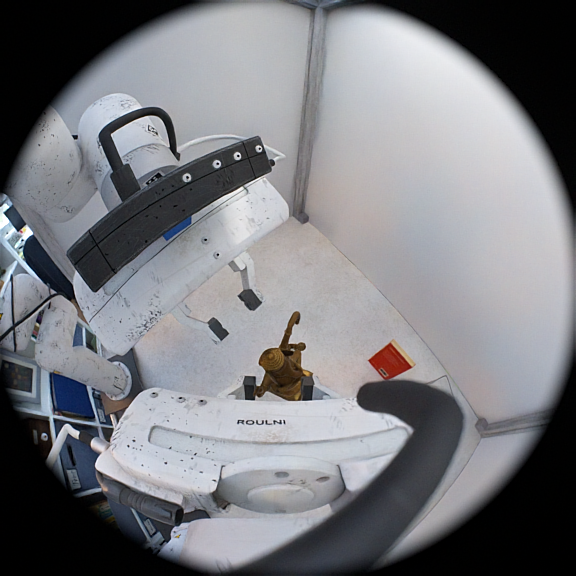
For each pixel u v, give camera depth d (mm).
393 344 450
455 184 329
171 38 185
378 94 349
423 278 534
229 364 549
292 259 797
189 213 94
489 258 319
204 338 589
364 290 728
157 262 132
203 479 56
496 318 334
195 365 537
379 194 550
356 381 534
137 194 72
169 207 85
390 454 61
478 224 318
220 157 93
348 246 784
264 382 164
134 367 480
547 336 187
